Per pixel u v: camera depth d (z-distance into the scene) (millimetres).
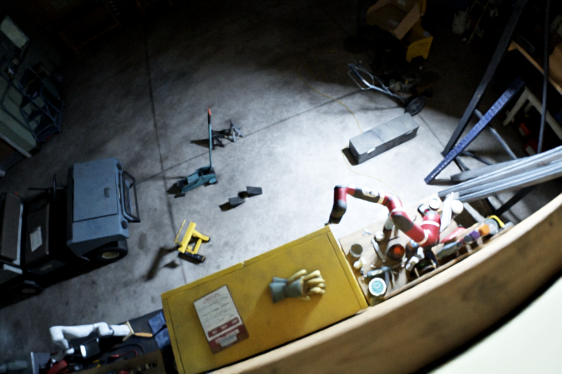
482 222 1739
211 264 3301
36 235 2978
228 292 1494
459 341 544
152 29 5919
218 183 3766
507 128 3433
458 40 4307
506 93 2139
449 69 4033
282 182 3620
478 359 411
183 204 3715
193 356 1375
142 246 3544
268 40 4940
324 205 3397
